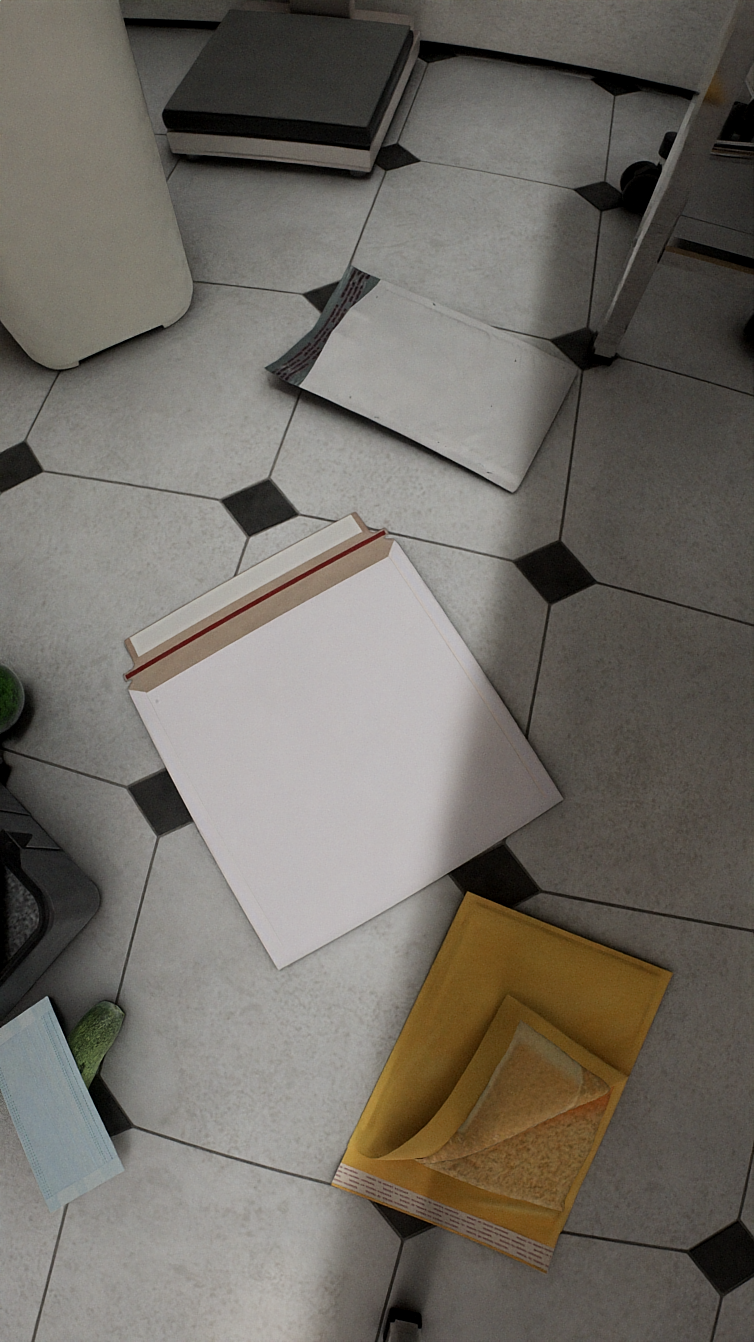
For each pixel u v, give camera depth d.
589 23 0.815
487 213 0.807
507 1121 0.512
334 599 0.660
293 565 0.675
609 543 0.680
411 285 0.772
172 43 0.935
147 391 0.736
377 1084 0.553
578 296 0.767
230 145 0.801
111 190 0.545
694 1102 0.542
